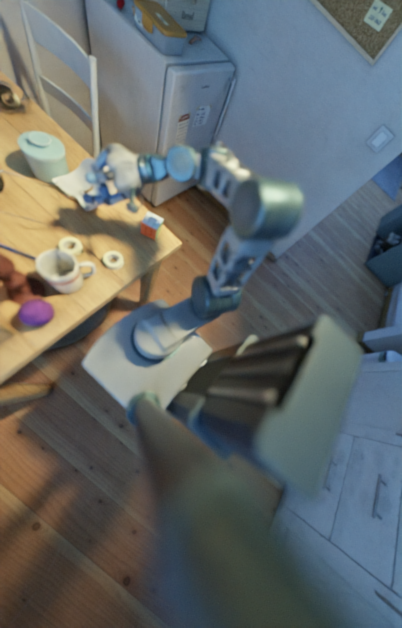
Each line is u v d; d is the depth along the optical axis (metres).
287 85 1.133
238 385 0.334
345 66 0.975
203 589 0.056
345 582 0.784
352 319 2.126
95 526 0.927
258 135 1.371
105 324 1.231
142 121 1.187
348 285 2.309
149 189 1.534
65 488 0.933
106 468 1.009
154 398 0.558
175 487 0.096
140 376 0.570
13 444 0.919
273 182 0.301
